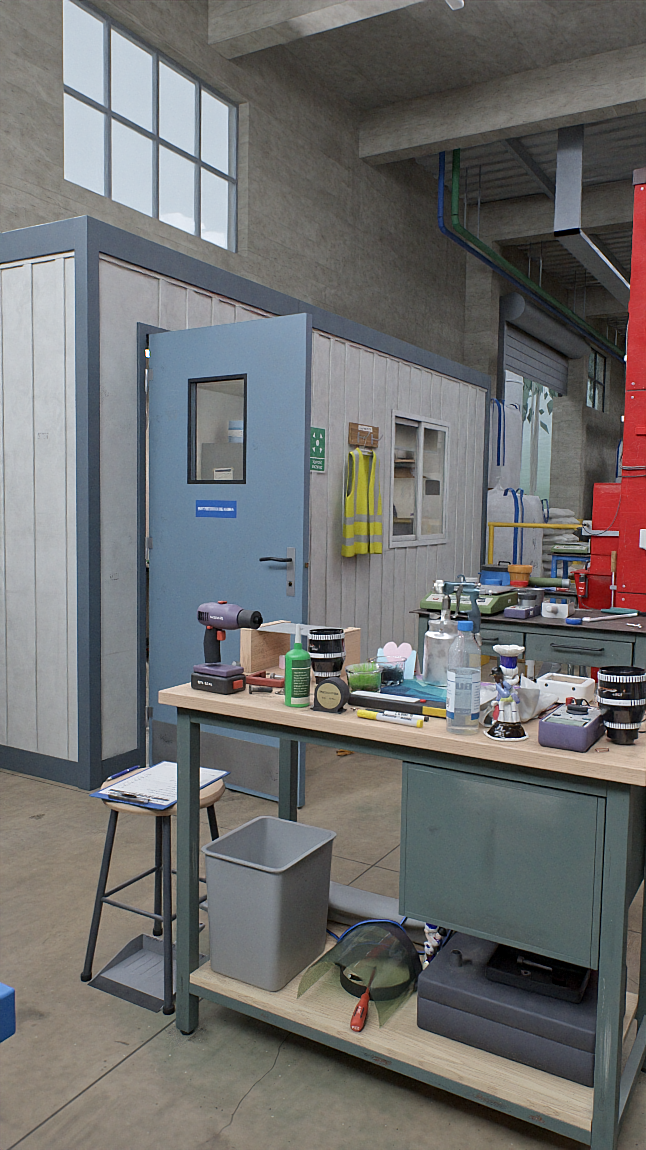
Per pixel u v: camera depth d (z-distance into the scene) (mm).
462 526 7544
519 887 1631
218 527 3767
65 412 3745
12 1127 1762
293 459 3511
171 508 3925
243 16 7729
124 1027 2102
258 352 3583
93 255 3628
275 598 3607
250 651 2220
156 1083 1902
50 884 2870
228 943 2027
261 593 3649
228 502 3725
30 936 2528
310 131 9521
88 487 3678
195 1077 1924
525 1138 1756
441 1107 1842
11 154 6150
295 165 9302
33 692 3949
